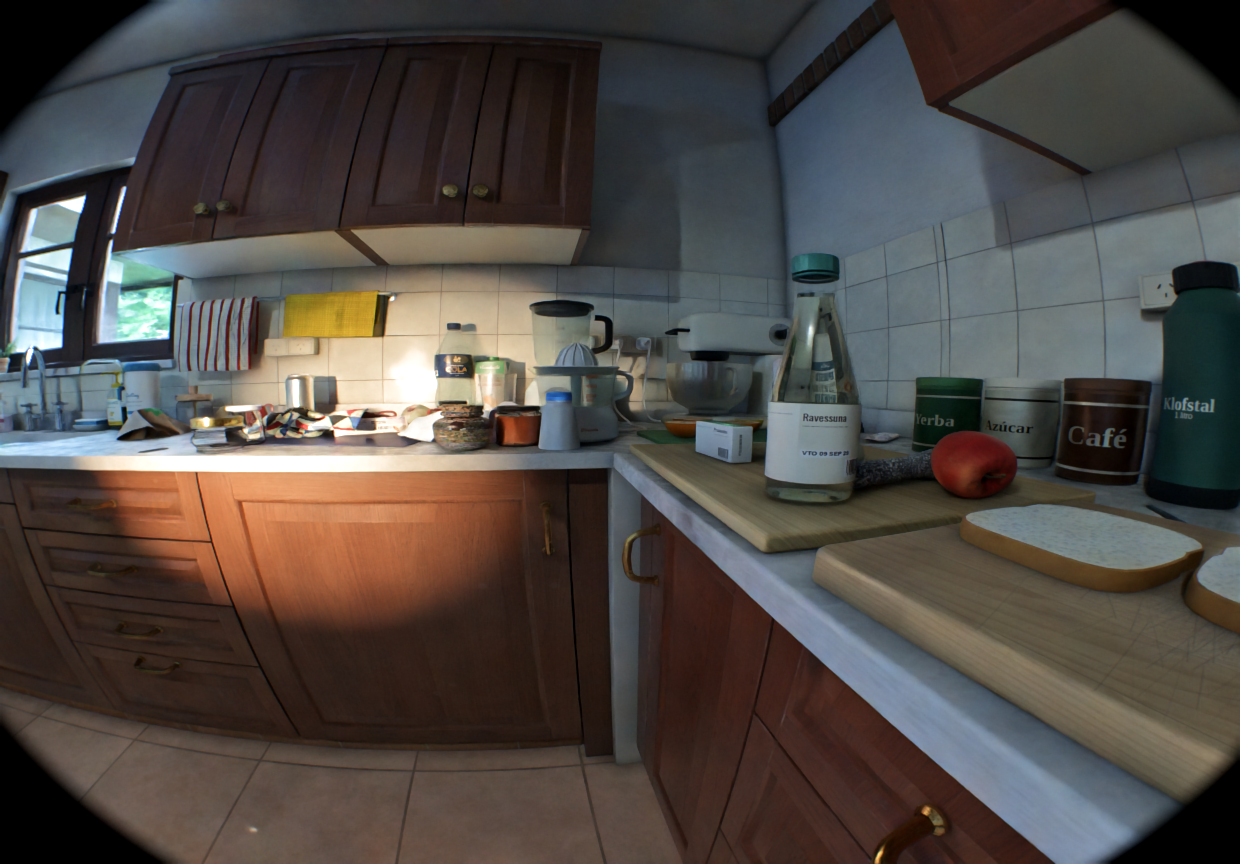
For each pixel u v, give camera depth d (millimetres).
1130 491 339
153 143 620
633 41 1102
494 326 1176
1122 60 189
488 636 705
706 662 411
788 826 222
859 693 139
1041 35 200
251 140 687
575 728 768
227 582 599
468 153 802
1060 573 142
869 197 913
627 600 707
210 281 983
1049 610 120
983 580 153
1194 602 95
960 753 89
